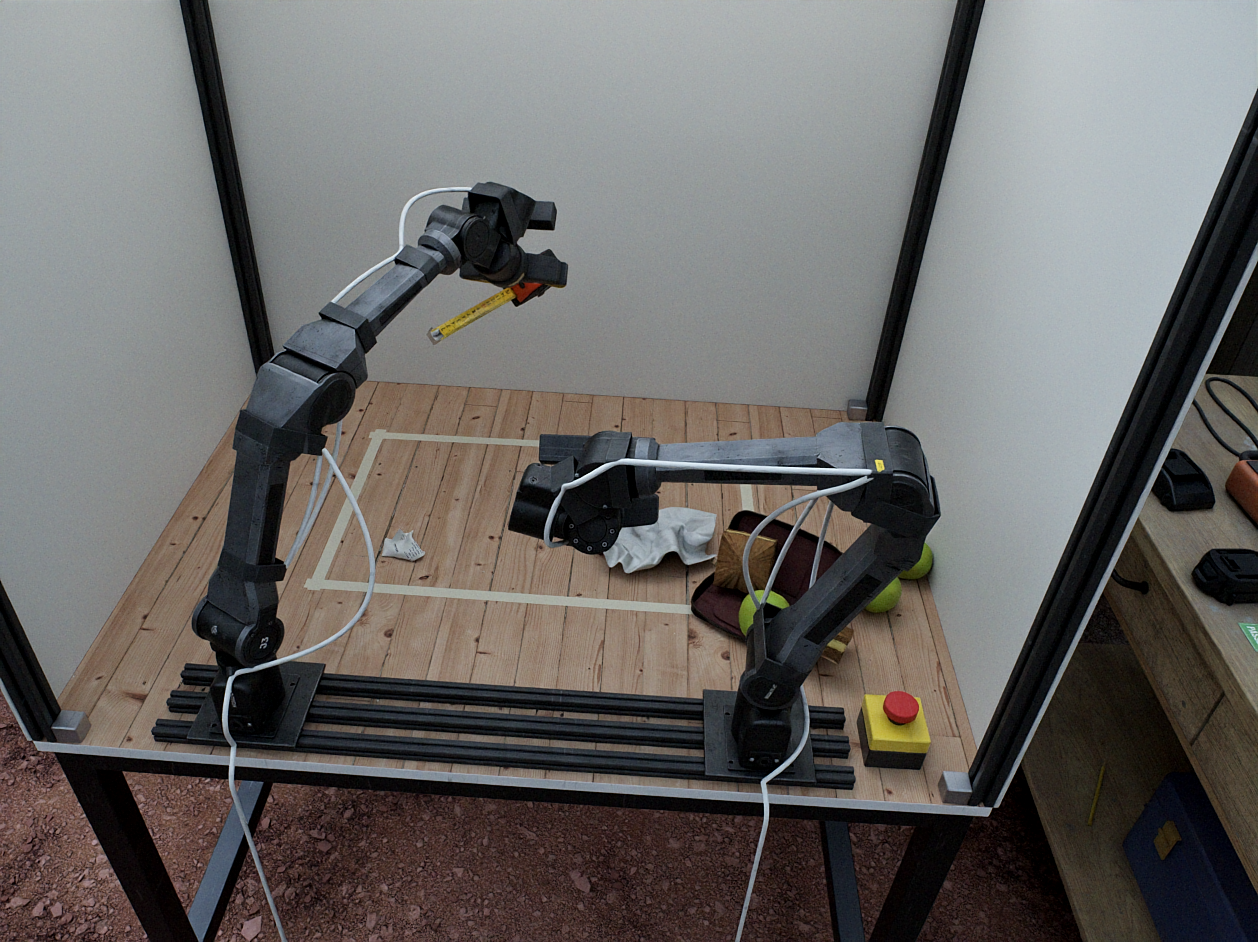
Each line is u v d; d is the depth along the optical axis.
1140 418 0.799
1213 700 1.309
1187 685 1.371
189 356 1.493
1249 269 0.715
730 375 1.748
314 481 1.055
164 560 1.395
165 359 1.417
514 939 1.798
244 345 1.702
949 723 1.224
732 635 1.329
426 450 1.632
